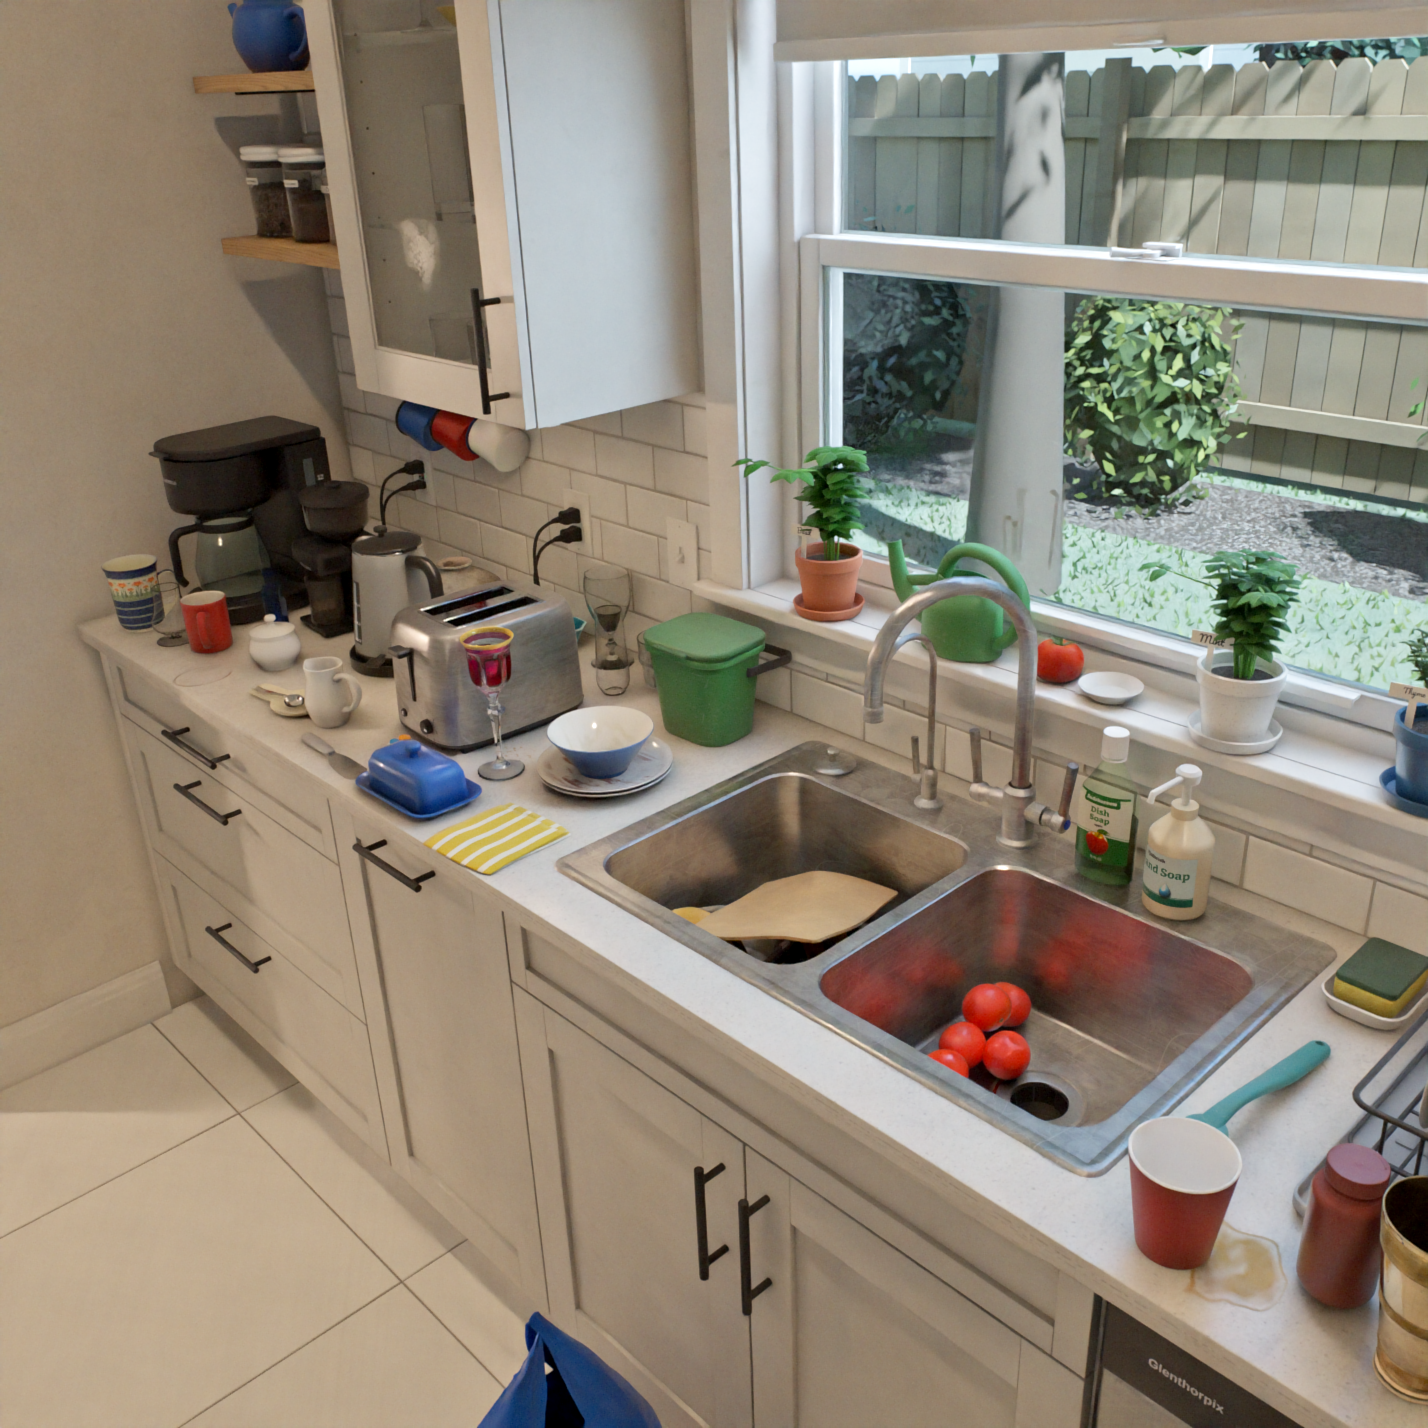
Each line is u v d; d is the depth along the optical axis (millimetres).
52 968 2864
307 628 2634
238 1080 2855
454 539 2792
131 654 2544
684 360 2102
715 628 2117
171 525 2773
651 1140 1753
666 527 2292
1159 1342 1199
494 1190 2168
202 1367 2216
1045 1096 1681
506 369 1927
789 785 2026
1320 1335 1109
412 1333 2263
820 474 1979
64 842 2806
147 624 2638
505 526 2642
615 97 1883
